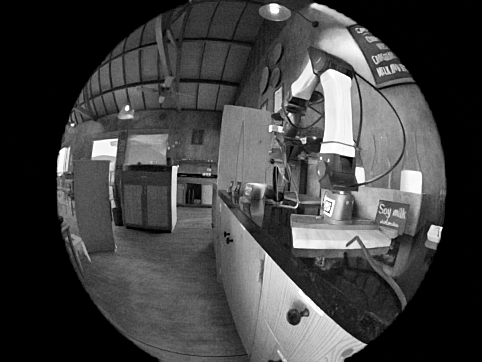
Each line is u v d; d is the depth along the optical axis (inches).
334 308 4.66
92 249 41.65
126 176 82.91
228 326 31.32
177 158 190.72
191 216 144.41
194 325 29.36
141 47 78.46
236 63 137.00
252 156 53.13
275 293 12.34
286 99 20.51
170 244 79.50
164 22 35.73
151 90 96.44
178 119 186.25
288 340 8.72
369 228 10.57
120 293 30.01
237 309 26.38
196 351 19.56
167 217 93.10
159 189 90.62
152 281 44.25
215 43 109.31
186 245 81.94
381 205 11.86
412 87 10.39
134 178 84.84
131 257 55.36
